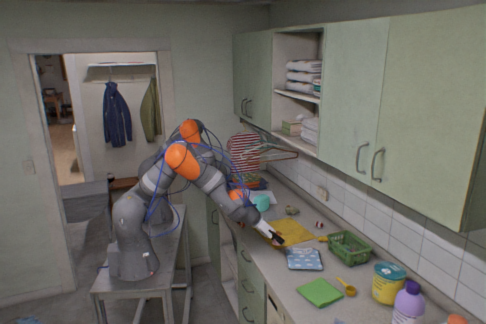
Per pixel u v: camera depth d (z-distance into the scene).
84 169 4.315
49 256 2.907
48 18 2.398
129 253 1.807
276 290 1.685
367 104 1.379
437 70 1.062
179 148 1.624
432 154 1.117
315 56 2.236
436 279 1.578
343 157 1.572
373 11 1.750
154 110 4.281
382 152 1.332
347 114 1.507
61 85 11.095
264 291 1.947
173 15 2.648
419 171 1.176
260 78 2.363
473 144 0.982
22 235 2.785
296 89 2.010
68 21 2.441
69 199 3.491
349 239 2.017
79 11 2.443
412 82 1.157
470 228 1.074
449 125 1.046
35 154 2.618
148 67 4.208
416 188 1.197
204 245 3.362
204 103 2.932
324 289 1.670
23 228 2.771
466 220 1.056
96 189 3.650
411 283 1.315
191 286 2.902
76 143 5.834
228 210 1.698
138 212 1.748
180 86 2.825
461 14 0.973
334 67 1.555
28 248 2.832
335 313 1.537
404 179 1.244
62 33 2.451
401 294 1.331
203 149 2.226
